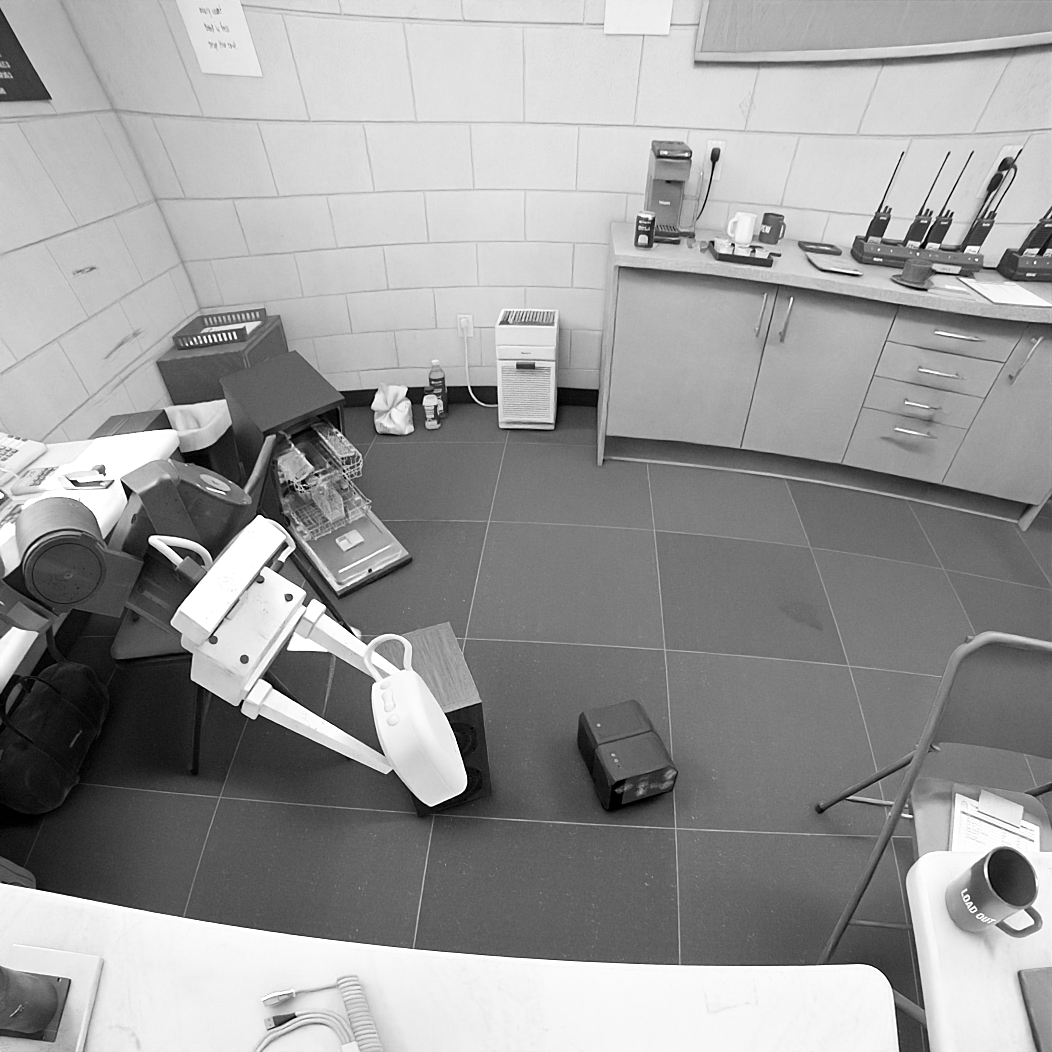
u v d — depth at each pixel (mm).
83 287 1679
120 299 1831
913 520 2356
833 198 1839
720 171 1803
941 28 1537
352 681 1805
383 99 1696
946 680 952
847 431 2158
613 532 2195
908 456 2201
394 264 2159
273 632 394
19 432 1529
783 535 2227
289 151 1812
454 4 1540
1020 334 1717
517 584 2033
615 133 1739
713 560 2125
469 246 2095
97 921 657
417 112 1717
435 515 2245
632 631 1924
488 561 2097
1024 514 2375
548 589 2021
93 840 1502
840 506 2368
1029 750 998
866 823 1569
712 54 1573
